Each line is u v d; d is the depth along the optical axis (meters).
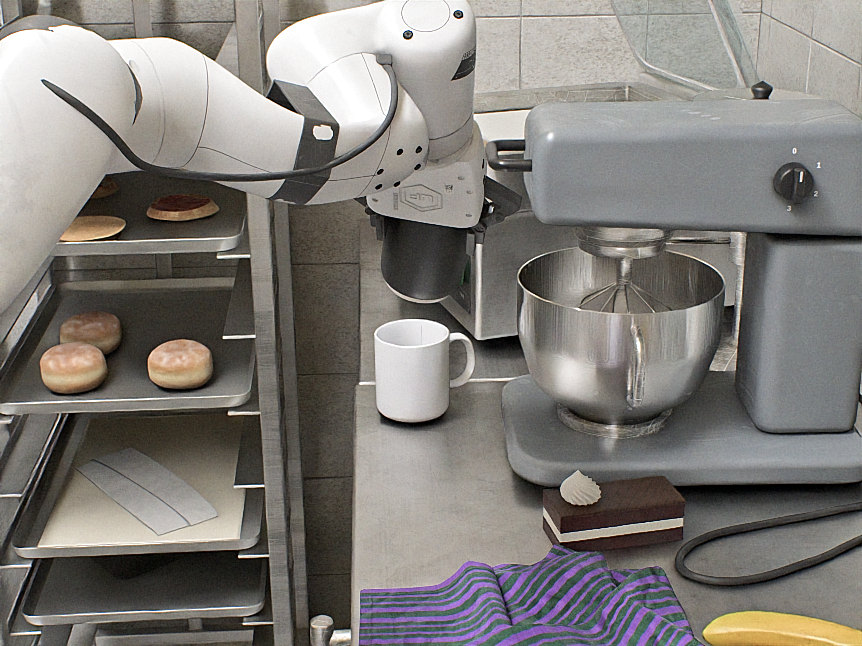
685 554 1.198
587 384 1.289
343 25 0.963
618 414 1.309
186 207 1.766
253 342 1.906
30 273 0.718
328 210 2.182
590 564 1.145
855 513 1.269
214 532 1.818
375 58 0.959
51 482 1.962
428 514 1.276
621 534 1.209
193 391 1.751
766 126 1.230
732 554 1.203
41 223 0.716
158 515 1.850
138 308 2.041
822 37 1.817
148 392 1.749
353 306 2.245
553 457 1.305
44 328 1.963
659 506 1.207
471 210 1.138
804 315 1.295
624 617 1.071
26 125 0.710
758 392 1.338
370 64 0.949
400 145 0.926
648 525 1.212
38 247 0.717
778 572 1.164
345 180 0.915
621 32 2.097
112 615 1.800
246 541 1.772
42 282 2.109
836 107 1.297
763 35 2.089
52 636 1.963
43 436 1.872
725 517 1.265
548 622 1.104
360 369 1.604
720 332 1.320
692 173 1.235
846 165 1.234
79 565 1.945
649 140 1.225
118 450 2.052
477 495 1.310
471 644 1.040
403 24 0.962
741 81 1.649
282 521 1.726
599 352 1.265
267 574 1.920
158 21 2.059
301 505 2.284
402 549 1.217
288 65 0.959
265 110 0.866
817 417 1.335
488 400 1.516
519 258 1.616
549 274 1.425
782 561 1.191
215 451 2.045
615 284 1.321
